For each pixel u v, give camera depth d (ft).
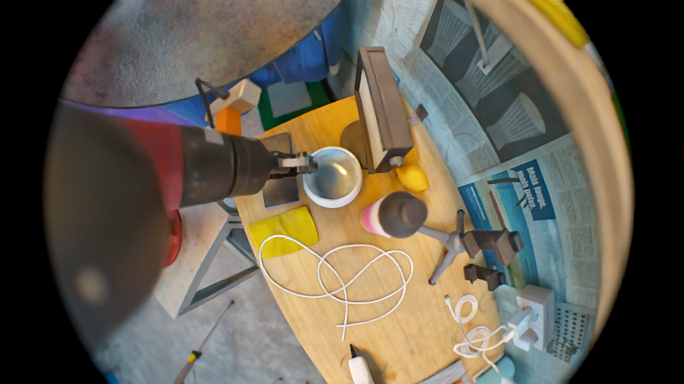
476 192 1.035
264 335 3.383
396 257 1.149
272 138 1.246
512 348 0.869
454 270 1.128
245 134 4.101
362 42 1.417
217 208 1.274
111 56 0.323
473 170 0.996
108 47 0.273
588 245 0.322
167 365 3.011
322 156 1.162
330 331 1.072
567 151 0.371
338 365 1.024
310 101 2.983
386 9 0.893
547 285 0.572
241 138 0.613
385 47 1.183
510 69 0.470
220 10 0.538
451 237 0.831
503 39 0.407
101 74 0.342
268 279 1.128
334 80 2.764
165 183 0.351
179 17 0.440
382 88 0.681
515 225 0.777
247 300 3.515
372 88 0.681
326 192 1.177
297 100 2.990
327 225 1.183
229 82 1.012
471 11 0.265
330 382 0.995
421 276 1.127
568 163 0.381
